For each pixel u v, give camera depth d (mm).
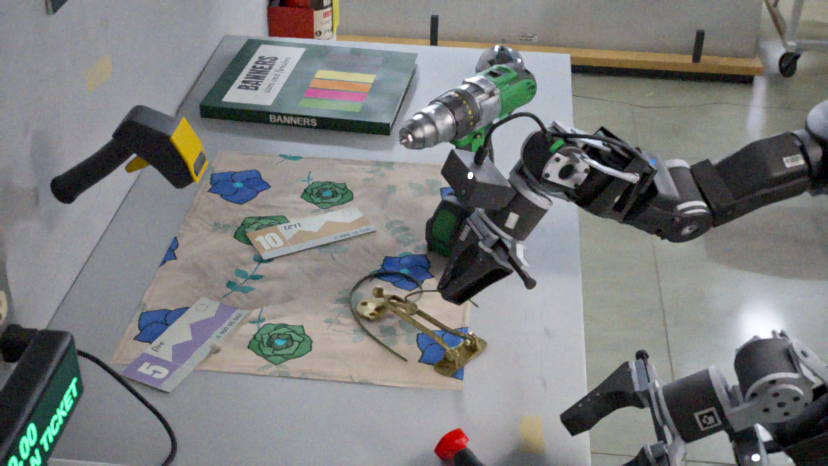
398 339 1243
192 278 1333
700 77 4164
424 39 4250
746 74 4118
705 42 4149
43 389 726
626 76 4182
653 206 1221
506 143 1637
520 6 4150
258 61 1811
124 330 1248
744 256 3171
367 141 1634
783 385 920
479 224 1207
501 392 1172
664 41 4162
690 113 3930
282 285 1325
